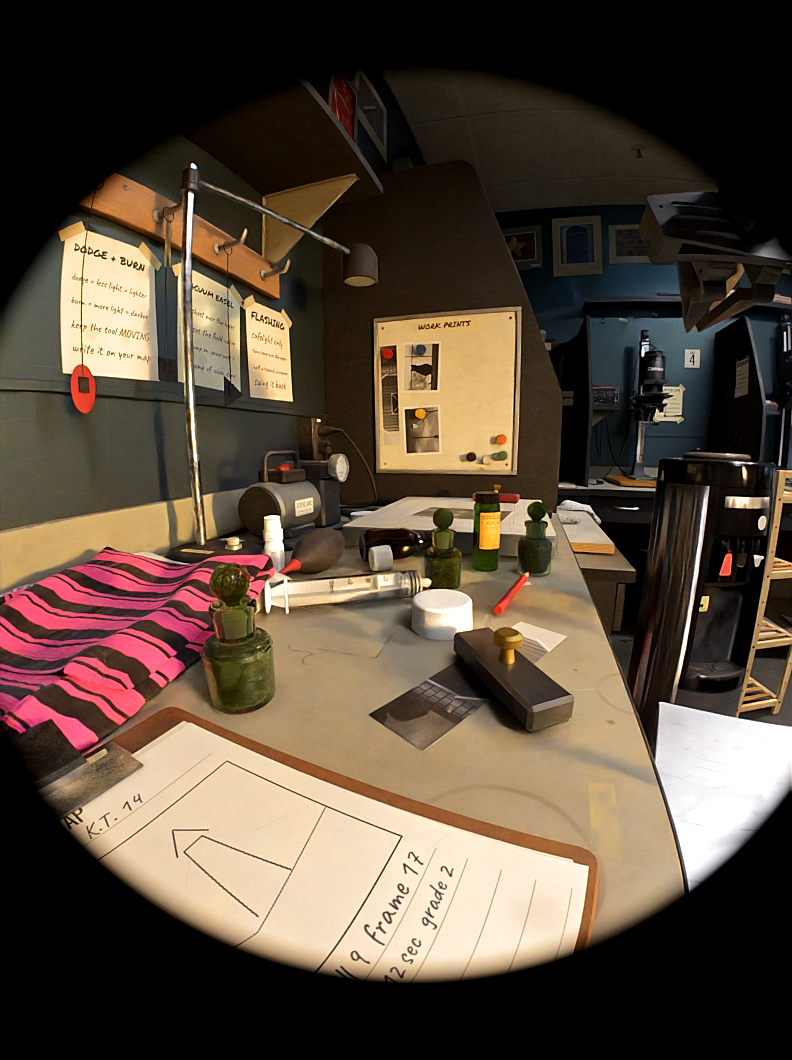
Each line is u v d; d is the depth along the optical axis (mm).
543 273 2408
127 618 305
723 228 217
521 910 116
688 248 233
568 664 288
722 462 853
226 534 705
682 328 2245
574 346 2442
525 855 138
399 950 103
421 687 263
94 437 491
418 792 178
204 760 185
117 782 163
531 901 119
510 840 148
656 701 1005
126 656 235
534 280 2431
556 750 202
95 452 494
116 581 374
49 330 413
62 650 264
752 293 251
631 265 2256
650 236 237
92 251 445
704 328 314
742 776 359
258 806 160
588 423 1947
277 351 872
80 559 464
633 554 2557
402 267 973
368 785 178
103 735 197
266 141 590
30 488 414
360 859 137
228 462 749
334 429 968
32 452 413
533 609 390
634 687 1083
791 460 2191
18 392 388
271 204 769
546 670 281
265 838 144
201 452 682
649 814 157
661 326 2278
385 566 499
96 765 170
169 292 582
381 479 1092
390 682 269
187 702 241
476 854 139
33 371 402
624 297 2206
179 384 624
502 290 921
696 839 296
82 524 465
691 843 293
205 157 596
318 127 568
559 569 517
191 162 570
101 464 504
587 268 2328
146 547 562
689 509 912
